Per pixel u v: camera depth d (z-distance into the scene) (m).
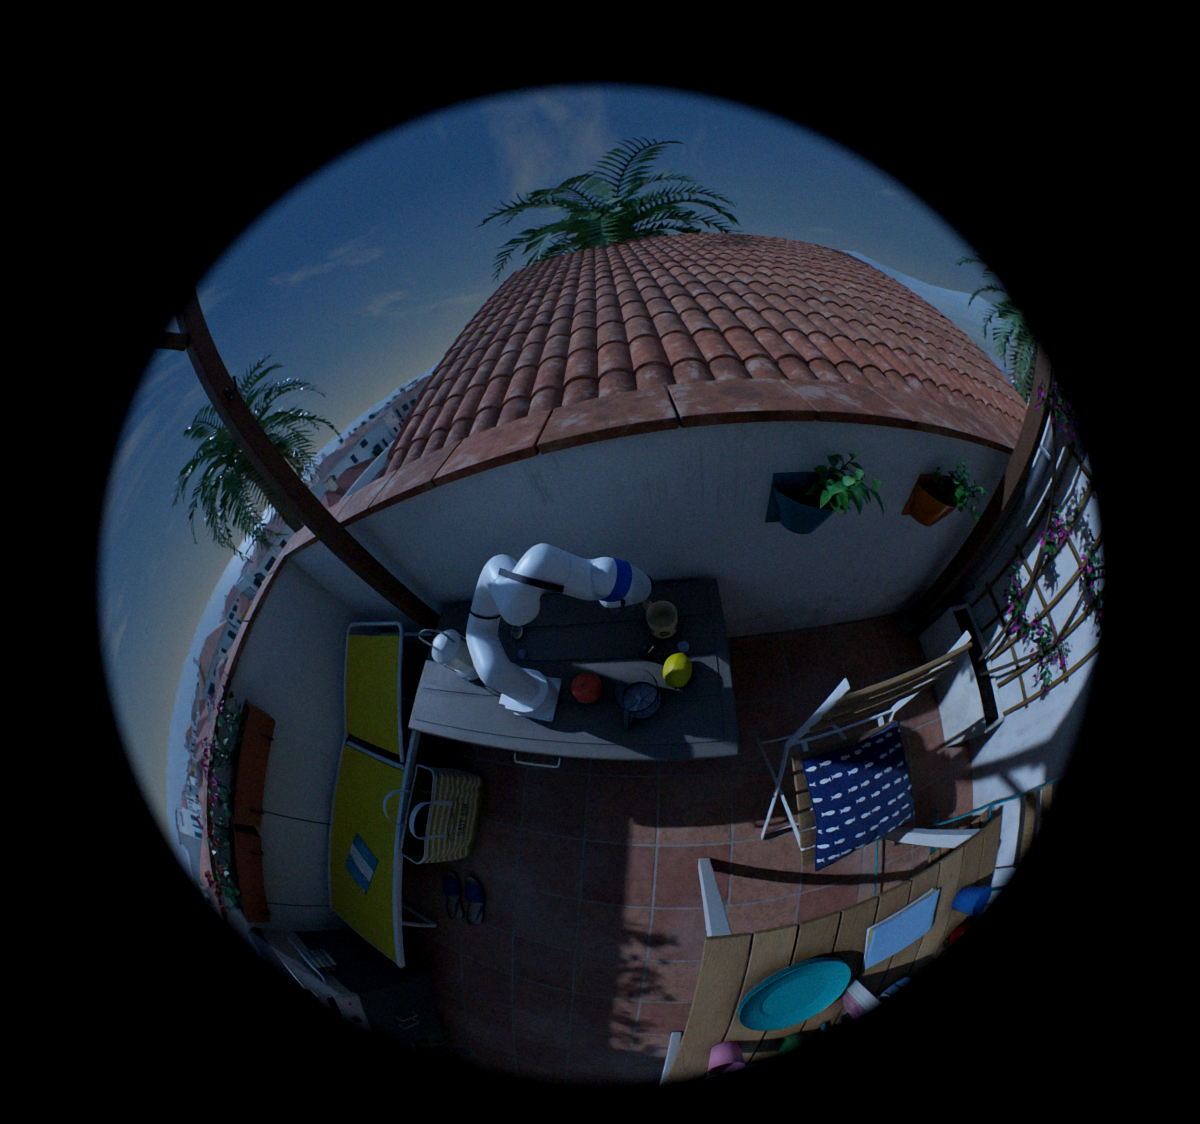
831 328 1.160
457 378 2.011
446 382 1.994
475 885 0.825
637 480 0.672
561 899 0.784
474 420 1.659
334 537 0.712
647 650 0.769
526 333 1.993
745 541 0.805
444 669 0.964
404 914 0.704
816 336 1.175
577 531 0.825
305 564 1.040
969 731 0.473
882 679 0.944
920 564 0.768
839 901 0.447
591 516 0.776
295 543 0.956
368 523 0.814
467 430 1.611
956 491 0.370
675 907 0.682
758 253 1.962
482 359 1.962
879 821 0.351
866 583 0.908
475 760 1.256
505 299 2.754
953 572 0.632
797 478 0.598
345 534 0.756
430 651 1.033
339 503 0.948
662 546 0.853
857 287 1.343
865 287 1.330
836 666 1.069
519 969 0.528
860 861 0.527
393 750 1.009
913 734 0.735
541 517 0.787
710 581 0.904
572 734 0.736
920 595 0.937
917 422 0.364
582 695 0.727
